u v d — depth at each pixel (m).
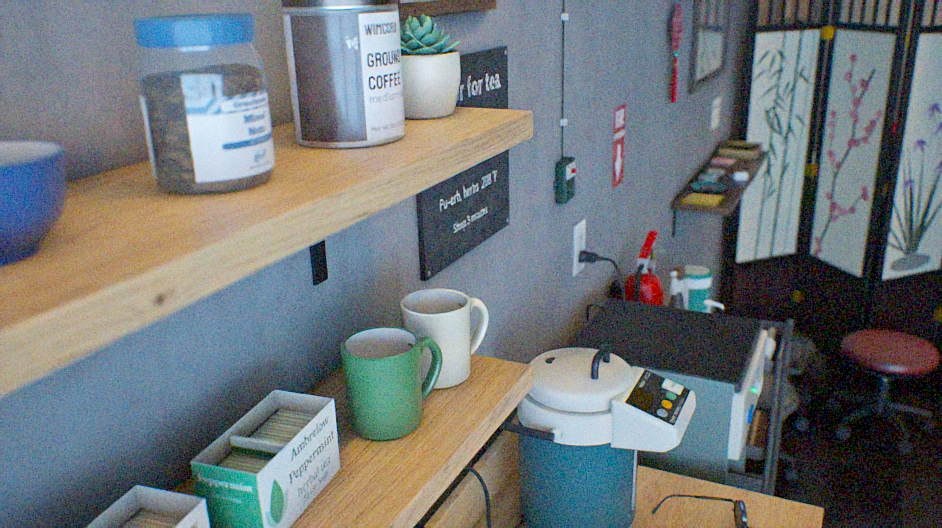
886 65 3.232
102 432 0.692
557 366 1.291
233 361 0.830
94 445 0.686
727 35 3.104
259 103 0.584
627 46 1.973
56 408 0.648
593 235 1.914
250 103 0.574
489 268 1.388
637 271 2.038
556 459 1.253
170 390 0.757
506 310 1.482
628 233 2.206
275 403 0.794
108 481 0.704
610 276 2.096
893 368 3.043
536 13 1.434
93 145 0.648
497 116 0.862
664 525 1.371
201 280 0.468
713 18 2.871
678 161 2.677
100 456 0.693
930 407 3.450
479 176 1.282
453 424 0.871
